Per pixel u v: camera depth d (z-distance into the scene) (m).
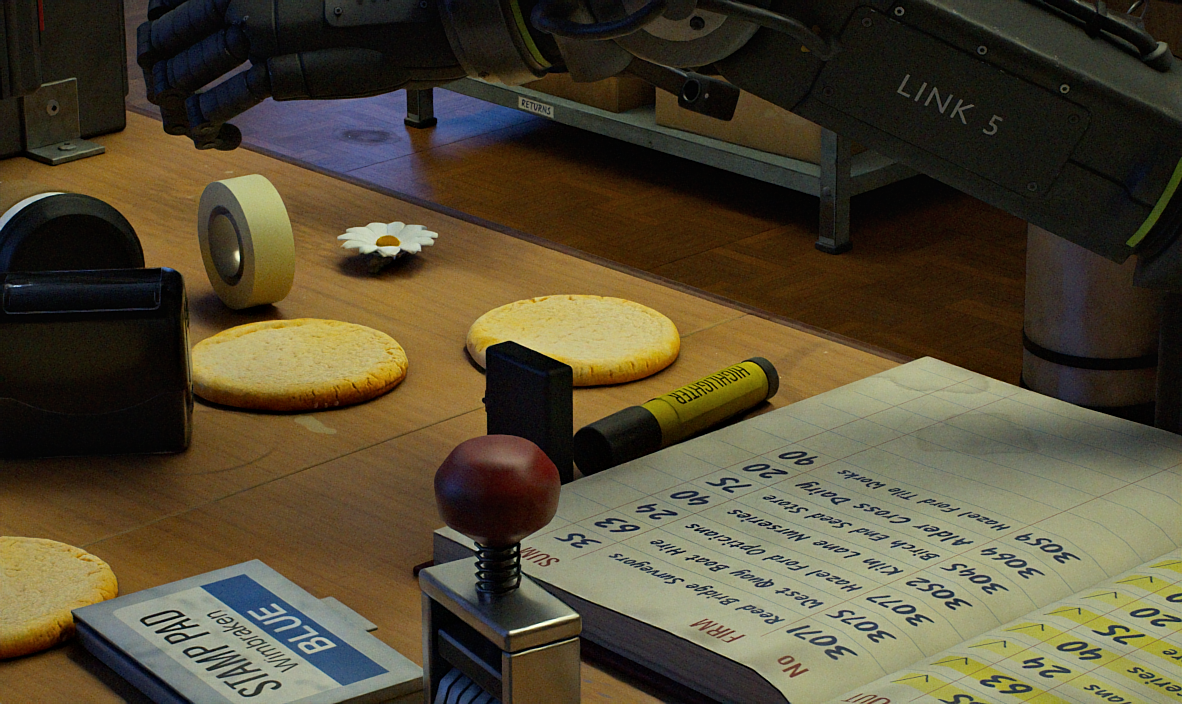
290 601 1.096
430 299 1.417
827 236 4.433
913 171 4.512
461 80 4.911
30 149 1.617
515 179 4.761
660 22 1.153
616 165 4.822
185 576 1.146
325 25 1.179
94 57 1.634
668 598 1.081
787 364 1.339
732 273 4.362
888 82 1.164
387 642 1.094
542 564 1.112
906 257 4.419
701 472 1.188
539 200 4.666
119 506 1.204
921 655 1.054
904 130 1.173
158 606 1.093
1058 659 1.034
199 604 1.094
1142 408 3.737
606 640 1.081
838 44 1.157
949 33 1.152
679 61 1.162
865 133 1.177
